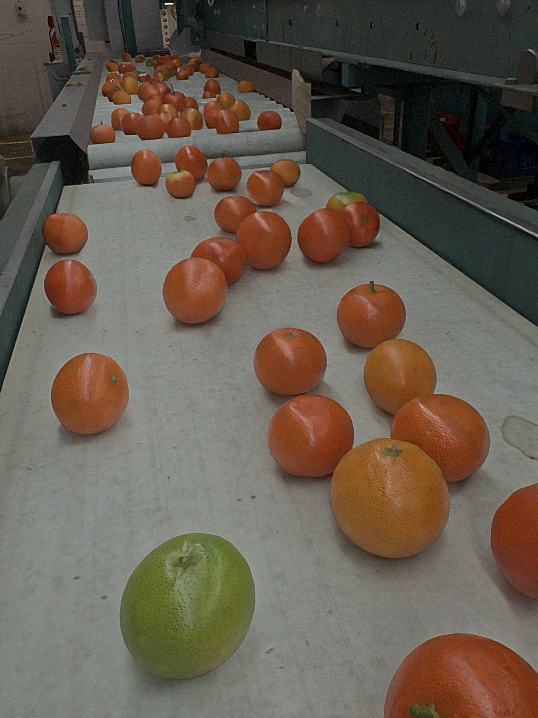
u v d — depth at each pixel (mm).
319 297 624
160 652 245
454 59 811
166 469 396
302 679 267
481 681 205
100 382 409
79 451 416
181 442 420
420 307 593
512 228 570
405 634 284
